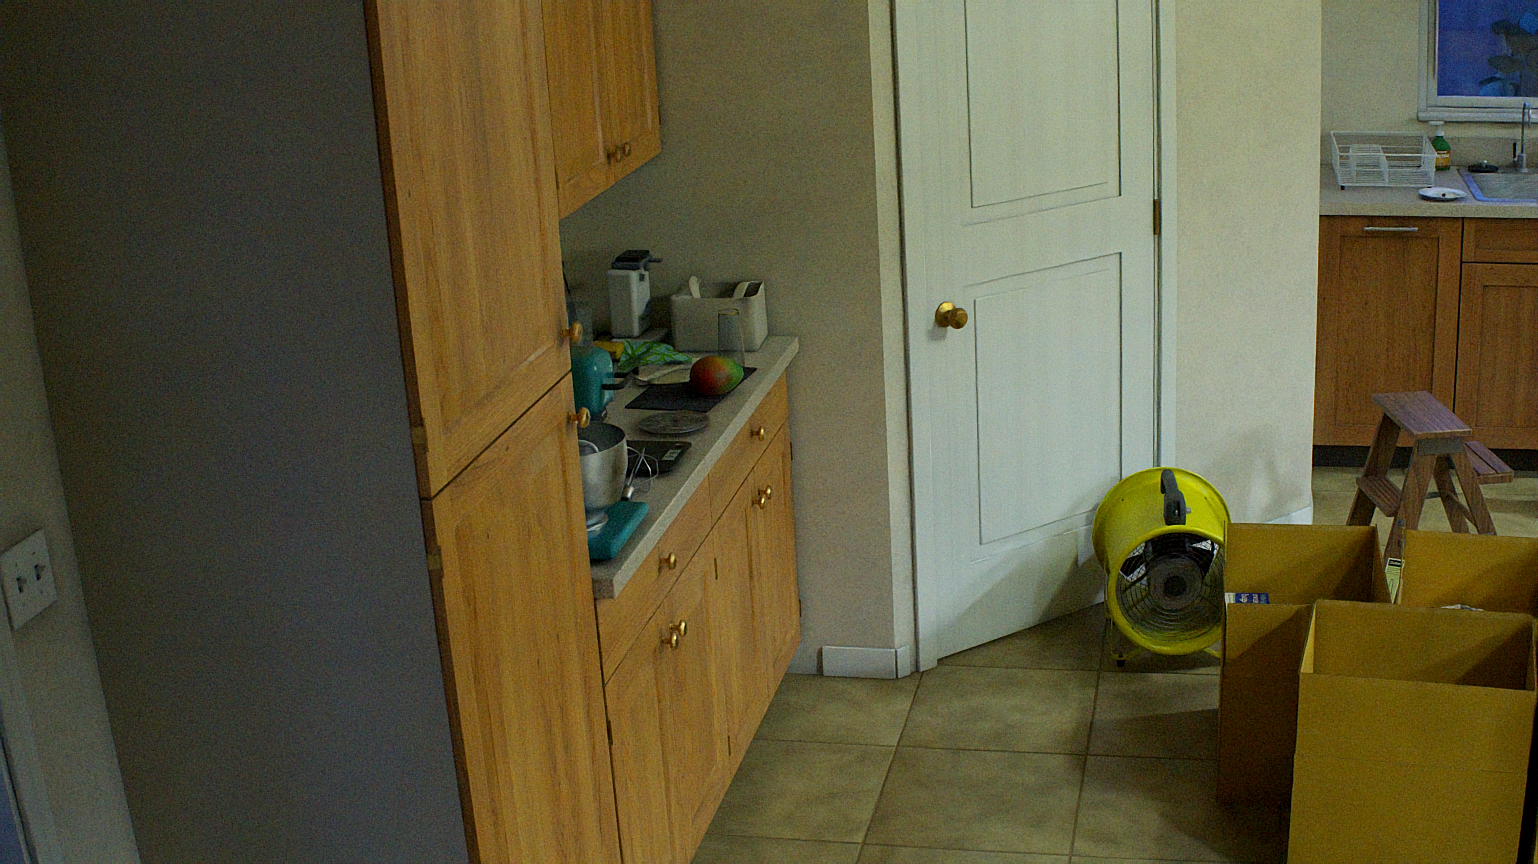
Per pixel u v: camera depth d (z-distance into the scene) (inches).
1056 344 192.38
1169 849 157.20
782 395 181.47
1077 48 184.32
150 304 100.69
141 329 101.34
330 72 93.86
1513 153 238.43
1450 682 153.47
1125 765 171.52
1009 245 185.68
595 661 128.12
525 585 114.92
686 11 173.79
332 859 110.53
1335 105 245.71
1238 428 210.15
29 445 102.74
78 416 104.20
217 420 102.14
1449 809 142.09
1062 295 191.18
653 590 141.13
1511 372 228.71
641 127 172.66
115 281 100.72
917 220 178.11
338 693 106.32
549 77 147.83
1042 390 192.90
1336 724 143.09
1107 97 188.21
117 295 100.99
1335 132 244.43
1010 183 183.97
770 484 177.89
